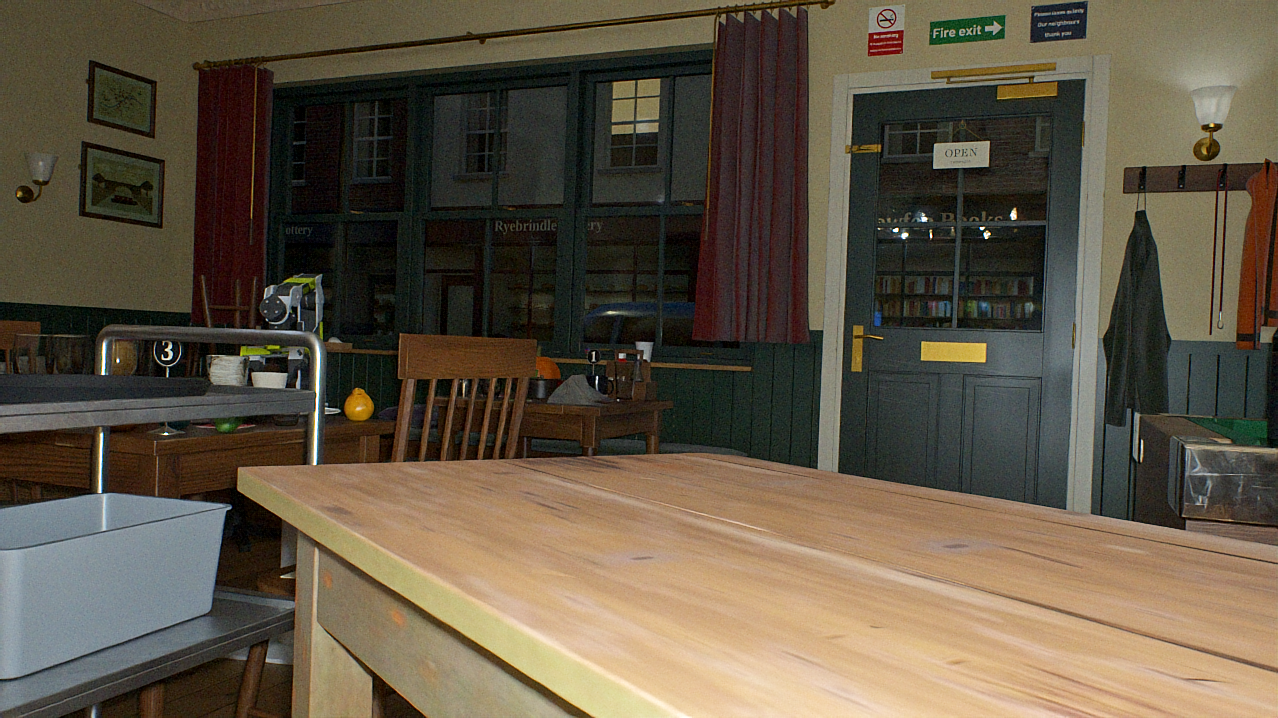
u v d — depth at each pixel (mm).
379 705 1775
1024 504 1064
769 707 429
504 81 5060
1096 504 3828
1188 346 3697
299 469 1124
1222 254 3607
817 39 4265
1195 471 1500
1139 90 3770
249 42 5549
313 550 1036
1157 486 1957
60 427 1062
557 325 4883
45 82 4955
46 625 1164
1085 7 3842
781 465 1349
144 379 1493
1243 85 3634
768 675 472
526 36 4839
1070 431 3865
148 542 1301
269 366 4271
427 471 1150
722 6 4437
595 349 3961
